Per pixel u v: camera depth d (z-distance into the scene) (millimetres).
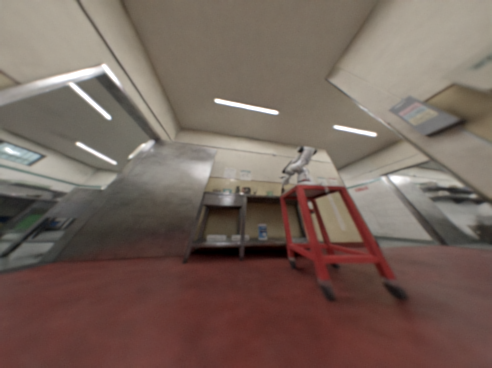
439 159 599
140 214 1168
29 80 655
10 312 394
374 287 597
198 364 260
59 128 2532
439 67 644
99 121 2333
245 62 1437
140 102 1377
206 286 577
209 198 1208
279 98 1842
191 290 540
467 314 424
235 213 1589
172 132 2122
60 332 327
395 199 2607
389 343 314
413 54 754
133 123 2366
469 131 554
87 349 286
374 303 474
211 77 1591
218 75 1568
